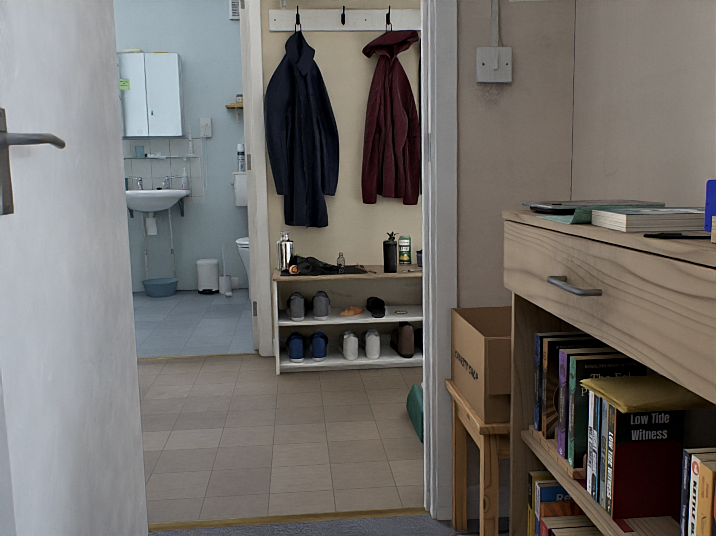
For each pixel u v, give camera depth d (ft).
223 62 18.191
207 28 18.041
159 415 9.163
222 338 13.328
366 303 12.030
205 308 16.295
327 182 11.353
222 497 6.820
